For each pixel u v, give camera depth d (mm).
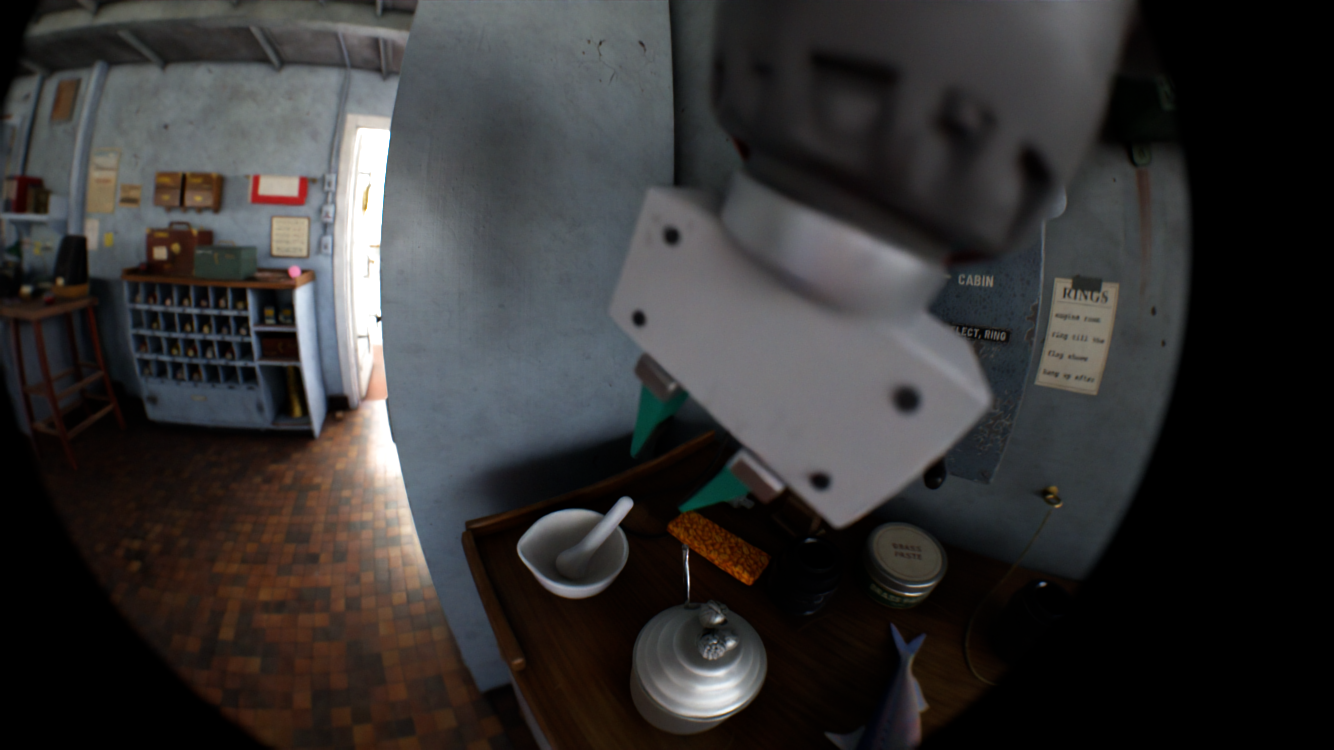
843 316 60
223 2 703
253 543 518
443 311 371
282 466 977
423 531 335
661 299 106
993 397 117
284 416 1270
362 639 385
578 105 465
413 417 345
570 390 468
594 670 121
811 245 55
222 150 1226
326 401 1600
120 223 777
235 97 1236
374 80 1757
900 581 116
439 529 348
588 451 488
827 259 53
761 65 50
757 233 67
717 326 89
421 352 355
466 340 386
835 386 61
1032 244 105
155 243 864
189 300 978
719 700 62
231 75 1195
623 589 207
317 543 667
